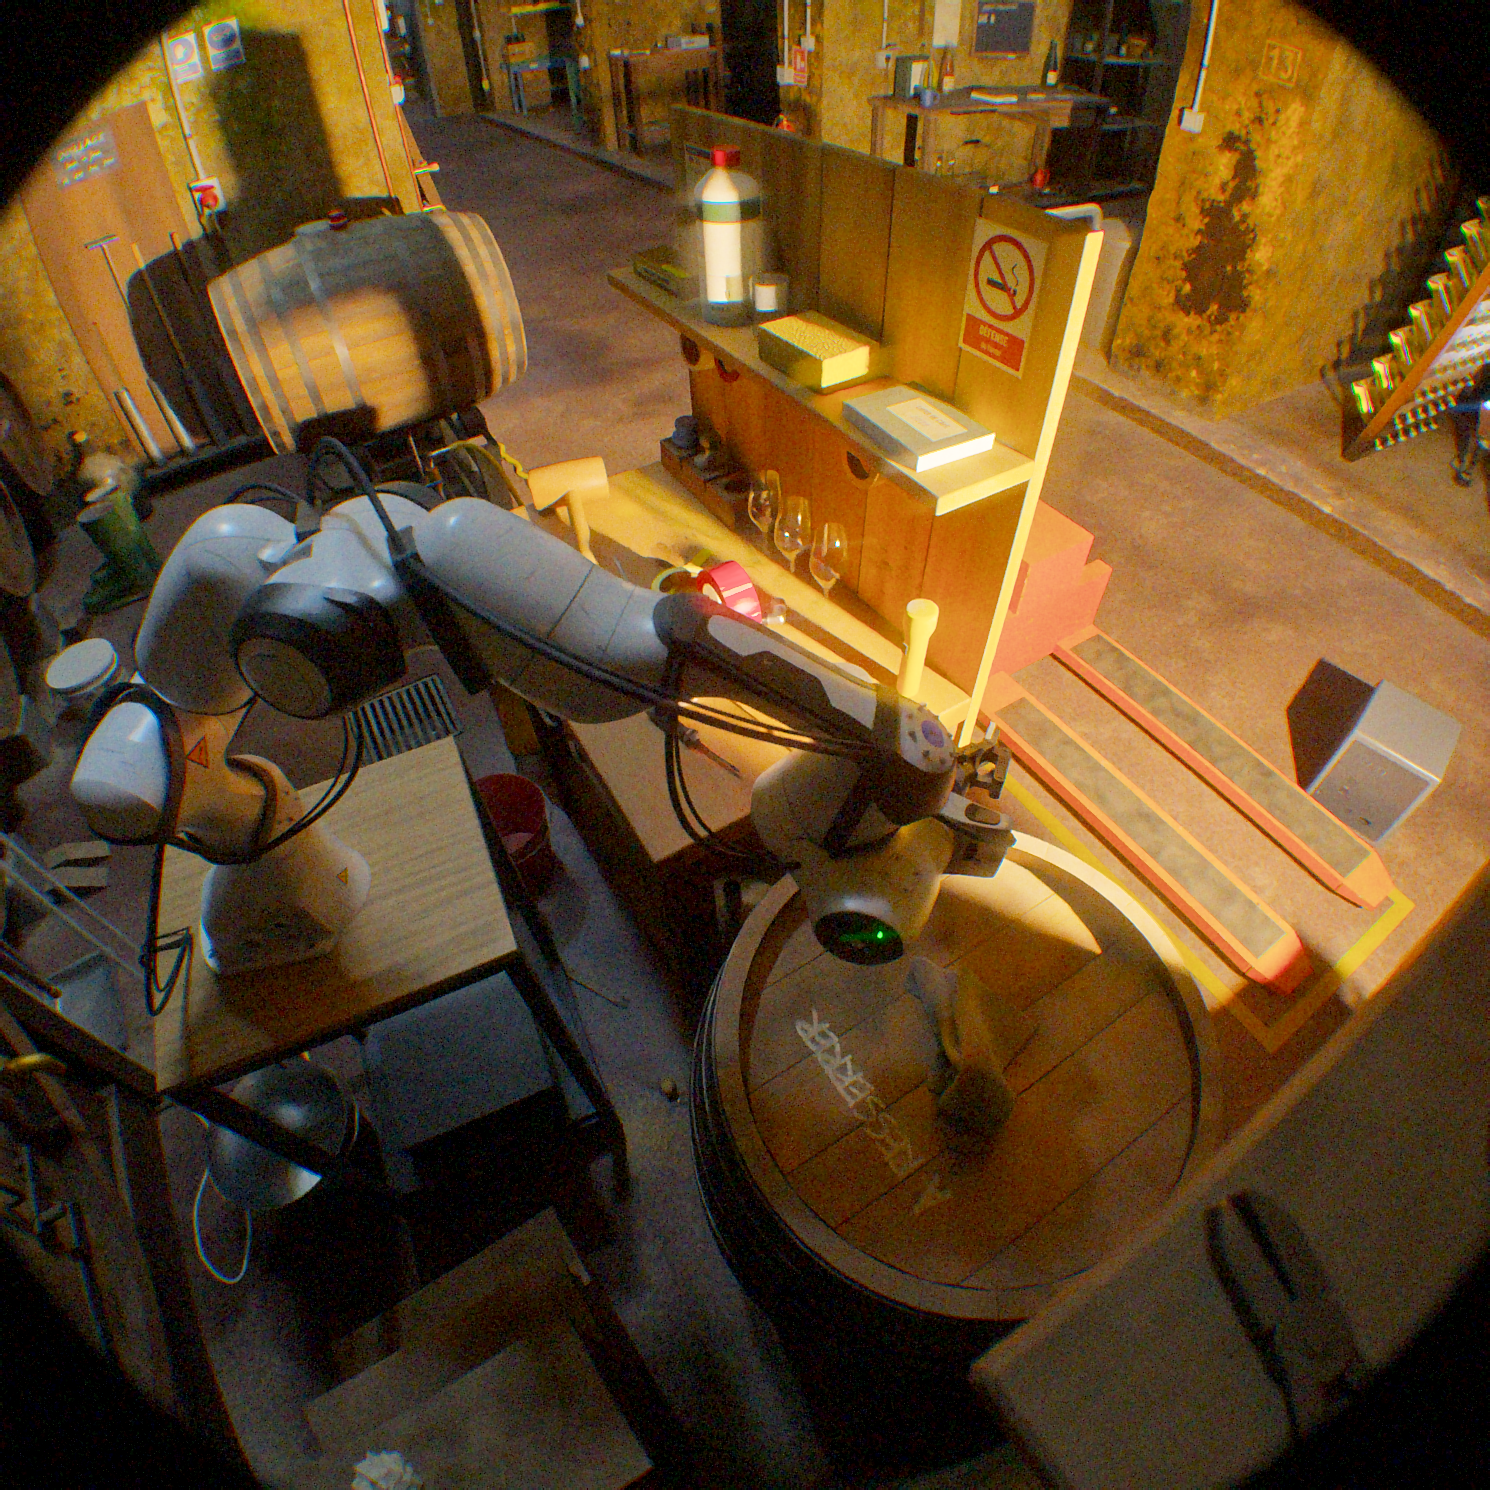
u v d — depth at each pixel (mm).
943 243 824
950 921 975
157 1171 1453
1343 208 2773
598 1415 816
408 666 2487
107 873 1978
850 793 556
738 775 1054
